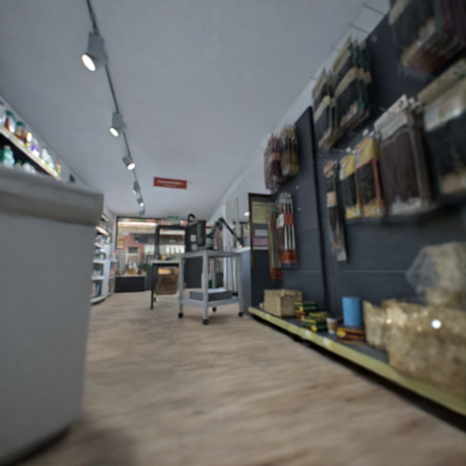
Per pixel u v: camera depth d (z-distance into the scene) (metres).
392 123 1.134
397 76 1.261
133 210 6.540
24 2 1.501
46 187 0.693
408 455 0.638
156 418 0.822
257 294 2.595
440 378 0.717
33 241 0.674
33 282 0.664
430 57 1.047
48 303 0.690
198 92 2.284
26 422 0.621
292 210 2.299
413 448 0.663
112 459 0.645
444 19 0.905
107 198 5.450
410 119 1.036
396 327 0.858
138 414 0.848
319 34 1.744
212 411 0.857
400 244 1.219
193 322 2.371
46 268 0.694
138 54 1.874
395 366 0.882
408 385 0.823
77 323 0.751
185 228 7.449
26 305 0.646
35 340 0.655
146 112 2.554
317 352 1.444
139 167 3.882
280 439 0.710
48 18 1.598
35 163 2.206
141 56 1.892
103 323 2.409
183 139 3.088
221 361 1.331
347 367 1.215
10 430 0.594
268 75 2.101
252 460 0.632
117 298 4.787
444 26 0.906
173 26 1.666
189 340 1.751
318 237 1.890
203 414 0.840
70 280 0.746
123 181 4.460
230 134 2.997
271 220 2.558
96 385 1.074
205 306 2.238
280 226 2.303
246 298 2.714
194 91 2.271
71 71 2.019
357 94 1.349
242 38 1.762
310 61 1.969
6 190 0.615
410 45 1.006
